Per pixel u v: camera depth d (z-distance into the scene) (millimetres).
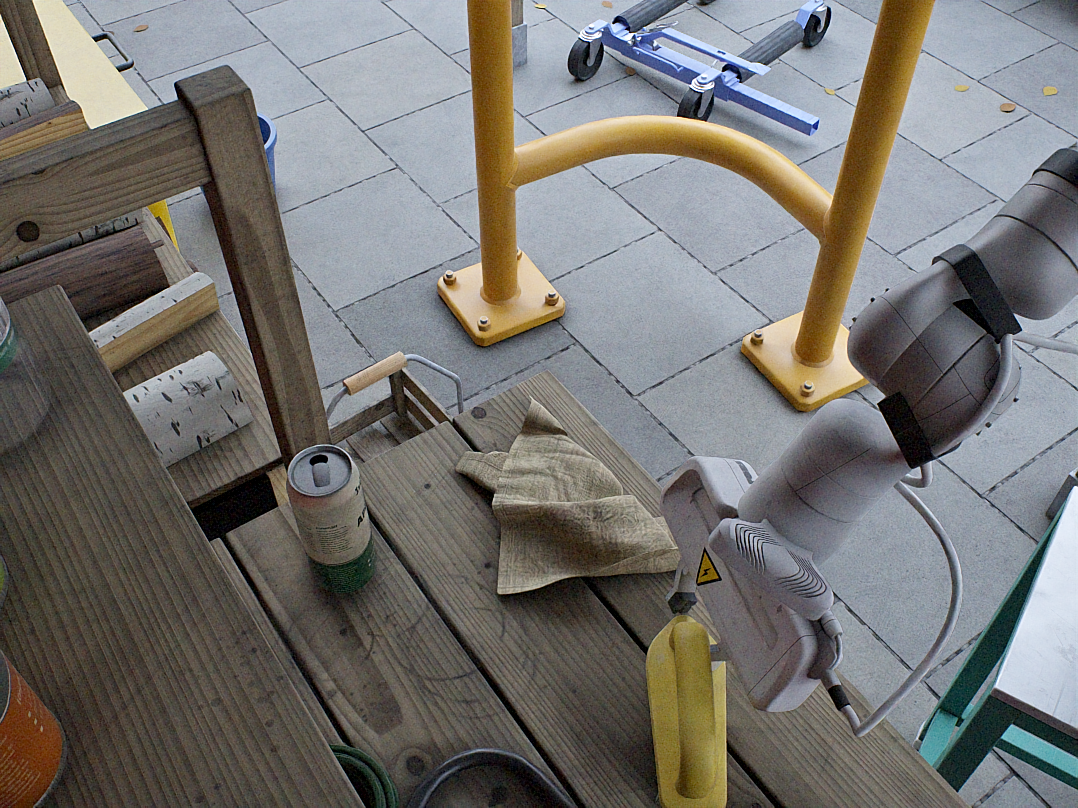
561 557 935
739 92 2861
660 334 2363
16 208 729
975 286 632
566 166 2194
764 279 2484
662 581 919
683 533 831
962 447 2144
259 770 398
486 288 2369
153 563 460
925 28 1673
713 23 3273
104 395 526
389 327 2383
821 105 2968
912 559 1966
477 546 945
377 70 3100
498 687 855
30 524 474
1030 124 2908
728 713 838
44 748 383
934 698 1781
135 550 464
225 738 406
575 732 828
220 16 3322
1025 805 1657
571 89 3026
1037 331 2365
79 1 3403
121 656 430
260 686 421
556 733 828
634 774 805
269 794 392
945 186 2720
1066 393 2240
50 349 547
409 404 2141
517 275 2374
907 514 2034
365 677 860
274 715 413
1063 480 2086
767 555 697
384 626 891
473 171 2768
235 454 1118
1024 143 2848
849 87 3030
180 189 796
